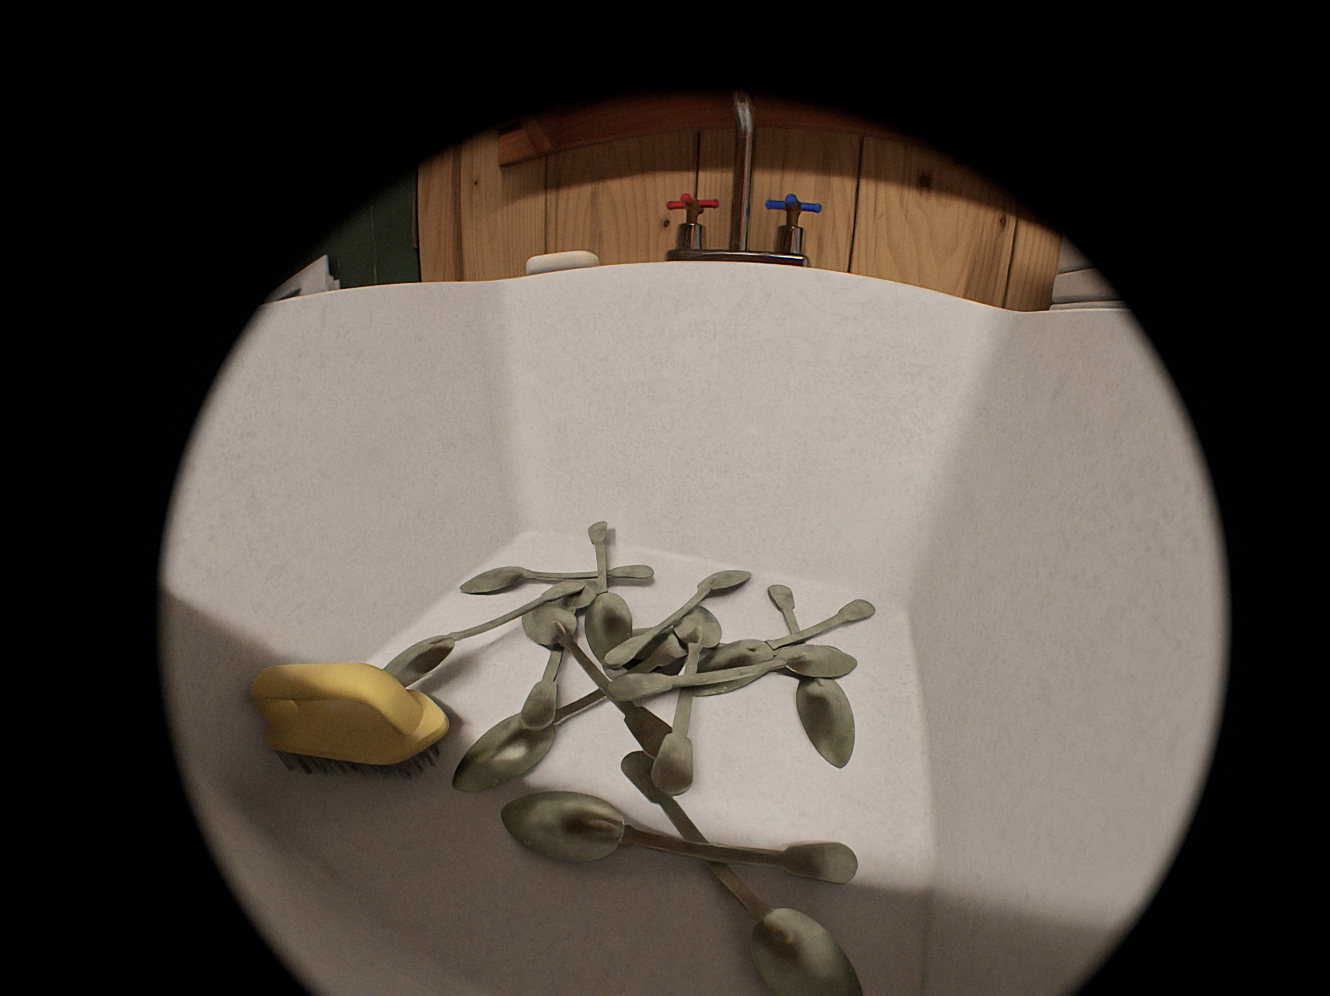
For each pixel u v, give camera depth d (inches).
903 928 7.18
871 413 13.16
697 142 11.40
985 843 6.73
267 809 7.67
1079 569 6.06
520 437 17.54
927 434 12.89
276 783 8.37
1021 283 11.34
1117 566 4.97
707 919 7.55
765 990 6.34
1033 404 8.22
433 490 14.16
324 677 7.83
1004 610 8.77
